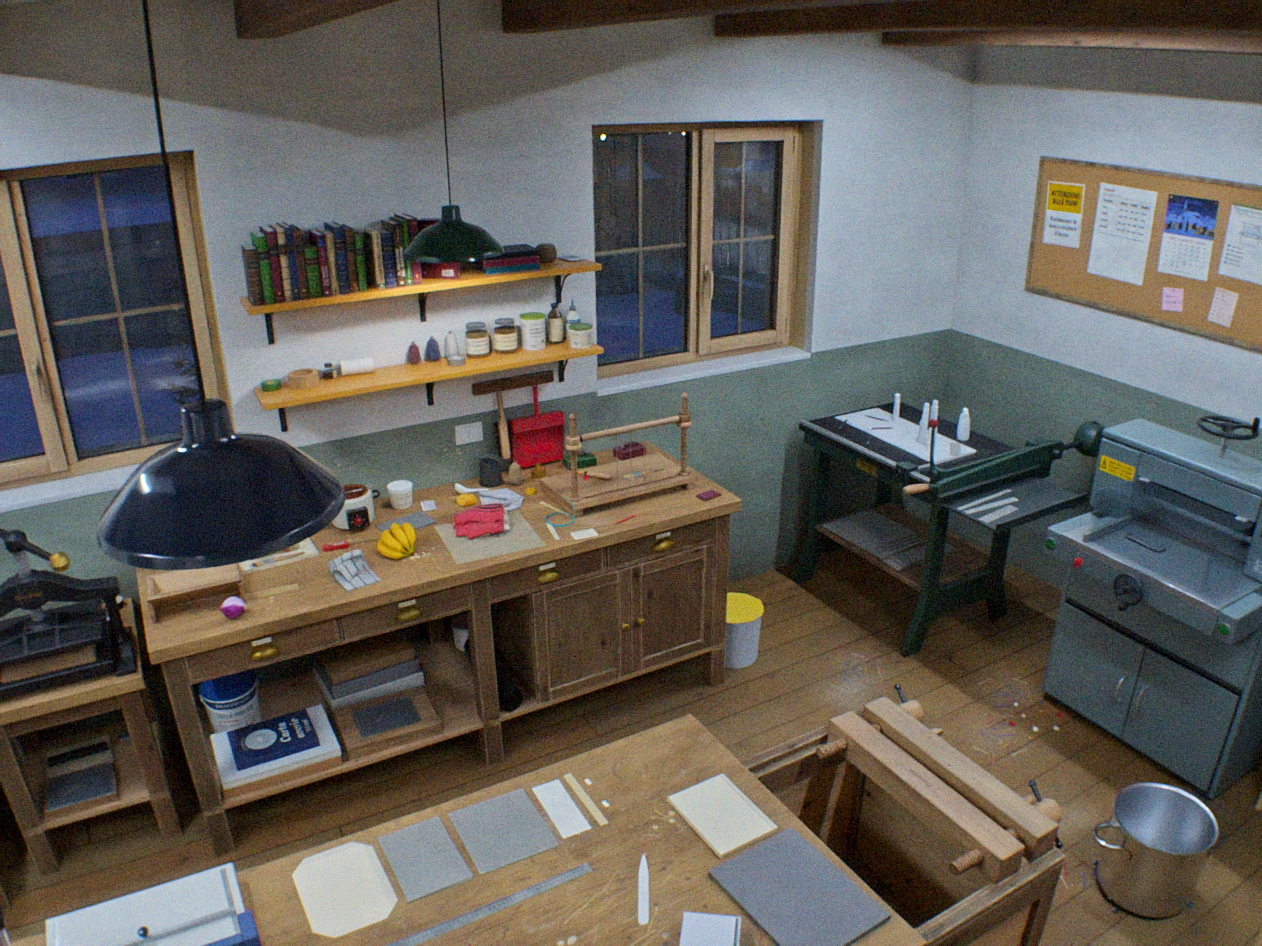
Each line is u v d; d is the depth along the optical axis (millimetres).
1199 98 3646
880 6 3026
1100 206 4172
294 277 3155
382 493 3805
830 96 4240
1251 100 3456
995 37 3723
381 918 1899
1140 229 4020
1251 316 3655
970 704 3970
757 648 4286
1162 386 4102
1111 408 4364
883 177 4559
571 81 3610
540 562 3389
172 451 1226
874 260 4710
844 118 4322
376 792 3496
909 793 2413
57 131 2793
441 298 3653
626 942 1852
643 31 3684
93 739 3379
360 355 3567
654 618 3821
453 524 3574
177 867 3107
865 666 4248
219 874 1932
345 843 2097
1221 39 2916
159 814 3181
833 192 4436
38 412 3151
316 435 3584
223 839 3155
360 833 2128
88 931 1766
